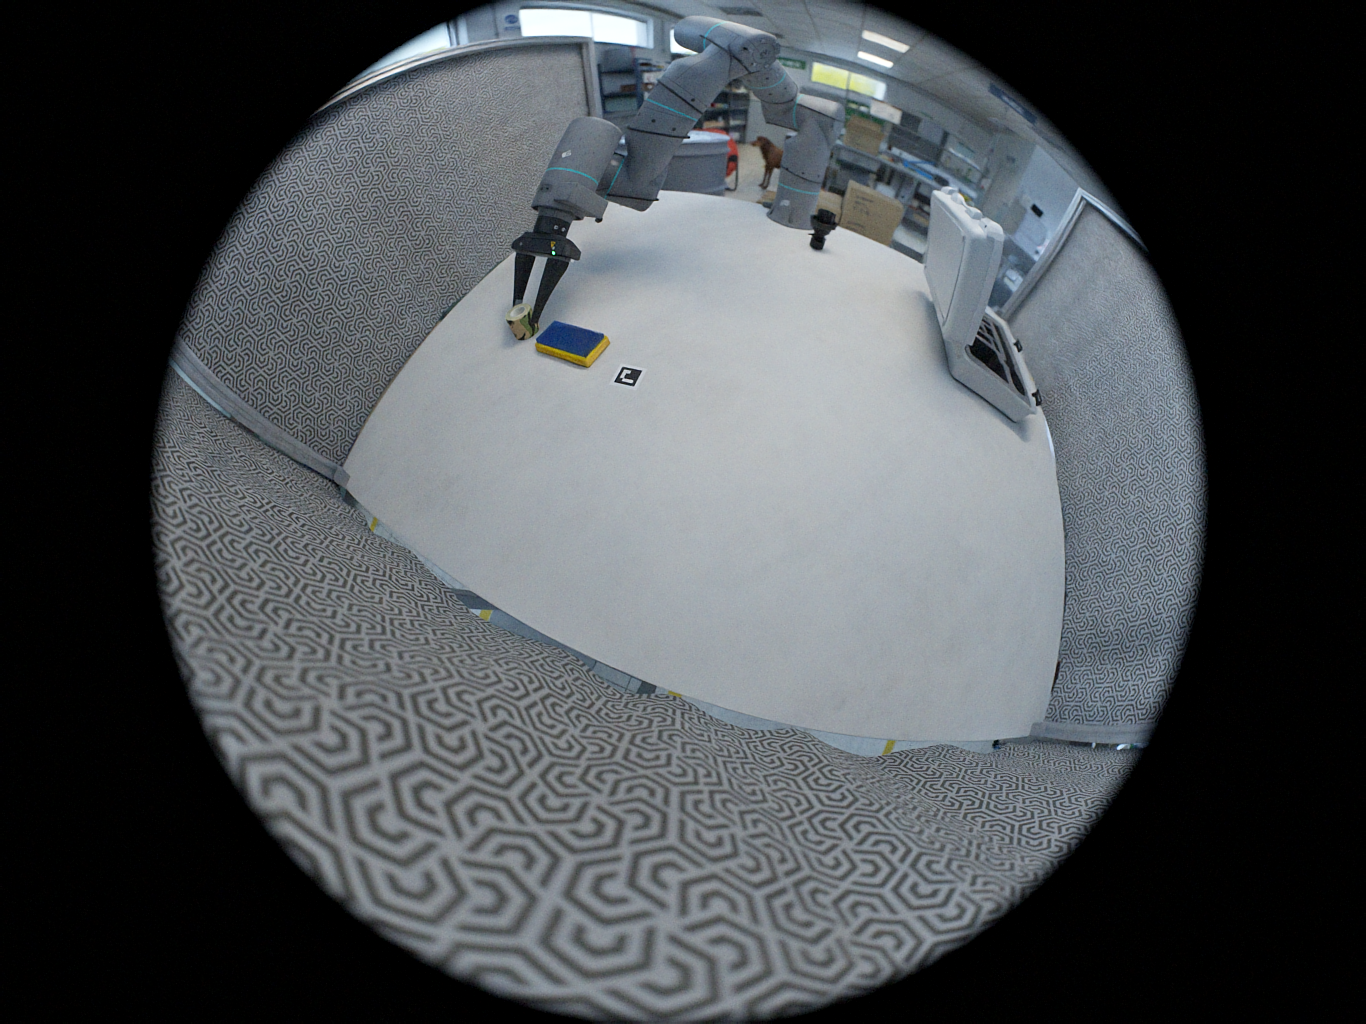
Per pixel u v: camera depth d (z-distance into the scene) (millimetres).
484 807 69
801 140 401
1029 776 89
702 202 712
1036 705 236
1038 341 449
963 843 52
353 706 62
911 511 372
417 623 203
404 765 58
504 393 445
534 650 277
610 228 643
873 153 1655
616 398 434
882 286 562
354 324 332
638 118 269
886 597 334
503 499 384
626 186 397
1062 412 382
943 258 350
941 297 396
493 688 157
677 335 477
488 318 520
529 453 406
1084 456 301
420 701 99
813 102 283
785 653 318
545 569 353
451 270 492
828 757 211
